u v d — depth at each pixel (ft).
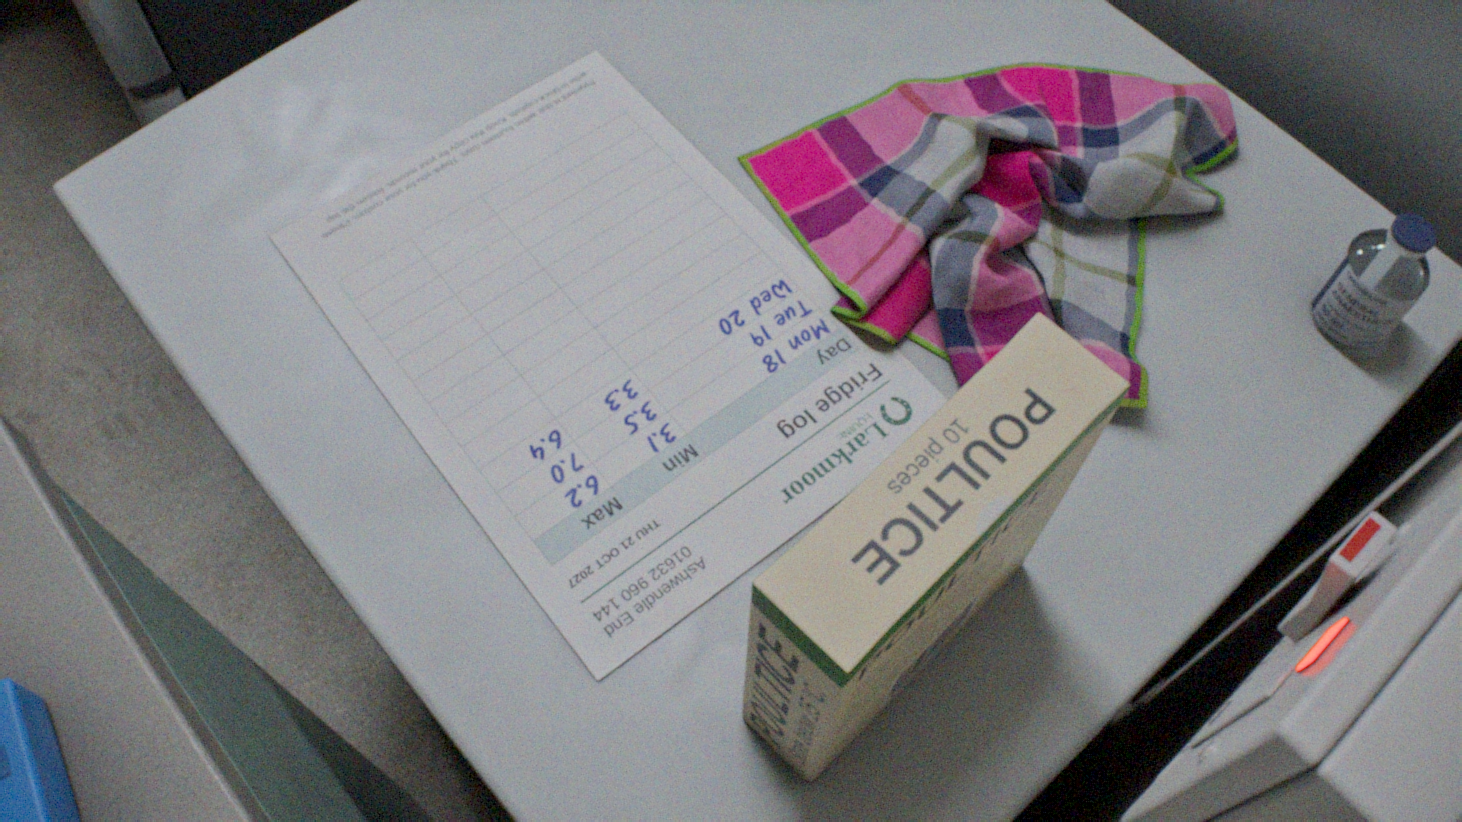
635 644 1.674
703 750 1.610
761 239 2.005
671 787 1.586
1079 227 2.031
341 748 2.923
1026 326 1.314
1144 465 1.824
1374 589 0.703
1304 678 0.657
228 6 2.873
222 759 1.488
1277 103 2.317
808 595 1.163
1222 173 2.102
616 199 2.040
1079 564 1.746
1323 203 2.076
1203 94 2.090
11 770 1.307
